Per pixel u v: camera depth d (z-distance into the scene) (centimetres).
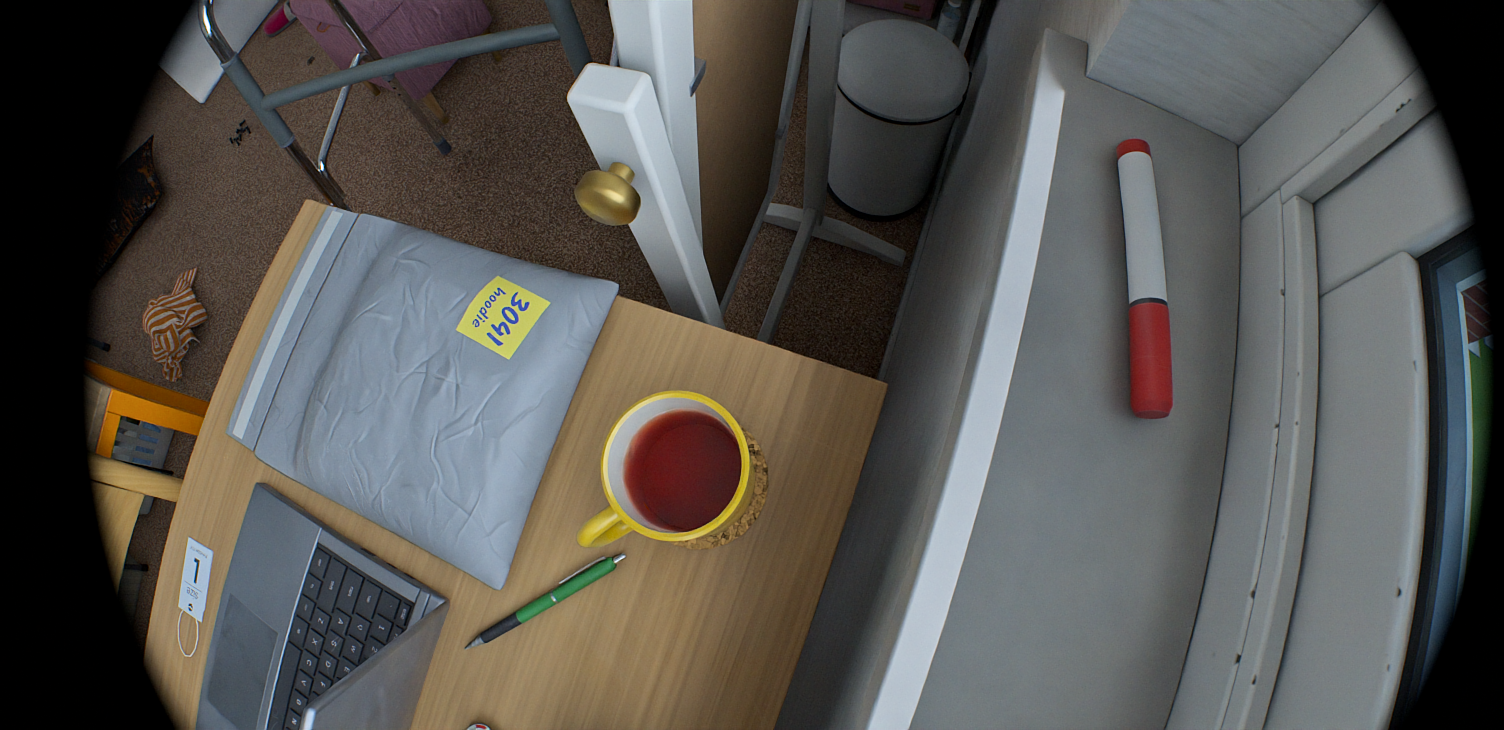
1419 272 15.3
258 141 139.0
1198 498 22.1
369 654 35.2
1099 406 23.2
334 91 142.5
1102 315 24.2
